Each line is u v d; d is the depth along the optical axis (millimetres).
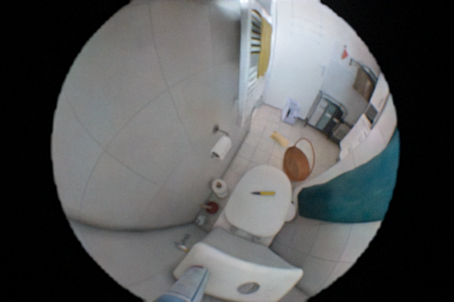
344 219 169
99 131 96
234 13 184
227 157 991
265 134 1409
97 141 96
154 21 64
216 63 308
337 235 156
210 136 521
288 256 356
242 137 1250
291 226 601
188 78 247
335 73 711
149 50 111
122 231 156
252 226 467
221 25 200
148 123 204
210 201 931
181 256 254
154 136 234
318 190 371
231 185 1048
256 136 1393
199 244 187
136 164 205
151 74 151
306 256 231
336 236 158
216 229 415
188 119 330
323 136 1373
